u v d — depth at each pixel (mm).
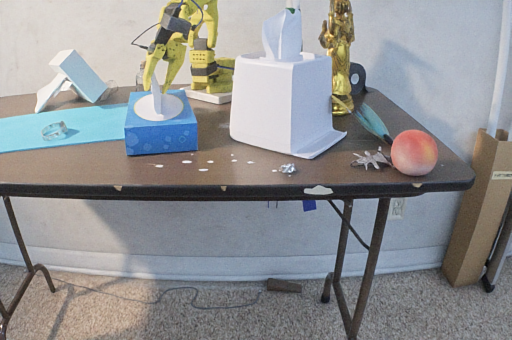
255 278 1389
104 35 1026
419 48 1091
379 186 522
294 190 517
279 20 594
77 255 1331
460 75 1130
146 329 1131
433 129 1206
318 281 1391
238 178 530
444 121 1195
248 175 539
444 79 1135
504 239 1201
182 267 1365
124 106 847
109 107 842
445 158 607
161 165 562
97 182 506
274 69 570
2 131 698
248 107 617
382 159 567
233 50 1074
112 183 505
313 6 1031
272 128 602
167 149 601
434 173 553
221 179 526
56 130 697
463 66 1118
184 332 1136
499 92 1081
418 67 1116
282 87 572
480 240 1219
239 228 1319
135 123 586
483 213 1167
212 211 1286
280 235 1340
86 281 1315
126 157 587
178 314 1210
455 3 1030
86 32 1016
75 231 1298
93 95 804
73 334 1058
